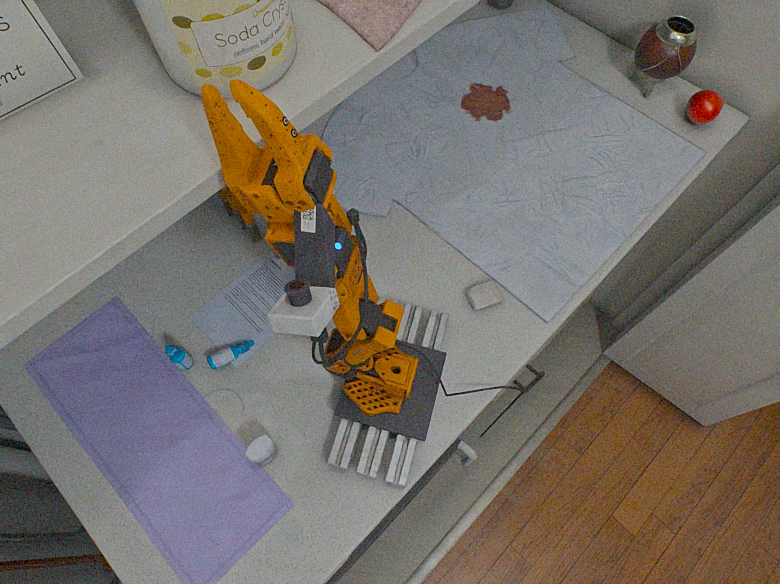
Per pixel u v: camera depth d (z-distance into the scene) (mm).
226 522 702
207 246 889
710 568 1456
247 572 677
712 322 1266
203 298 847
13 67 371
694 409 1580
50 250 342
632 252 1493
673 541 1486
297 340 814
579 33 1106
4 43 357
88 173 369
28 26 359
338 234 414
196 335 819
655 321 1411
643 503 1530
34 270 336
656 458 1585
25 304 326
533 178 938
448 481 1563
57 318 835
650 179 934
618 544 1485
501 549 1482
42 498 1161
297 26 433
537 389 1680
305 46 423
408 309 801
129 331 823
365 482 723
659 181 931
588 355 1728
